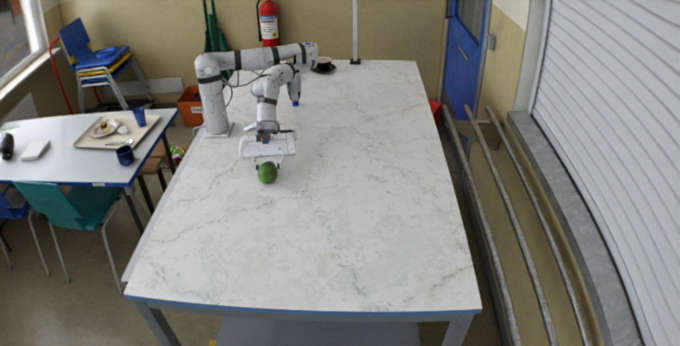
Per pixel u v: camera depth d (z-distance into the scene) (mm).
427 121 1759
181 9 3279
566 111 1476
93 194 2145
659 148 855
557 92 1546
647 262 887
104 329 1934
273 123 1451
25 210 2036
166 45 3484
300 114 1832
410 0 3181
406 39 3390
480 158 2417
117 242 2474
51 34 3135
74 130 2190
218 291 1078
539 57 1670
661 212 841
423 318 1050
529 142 1649
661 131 839
